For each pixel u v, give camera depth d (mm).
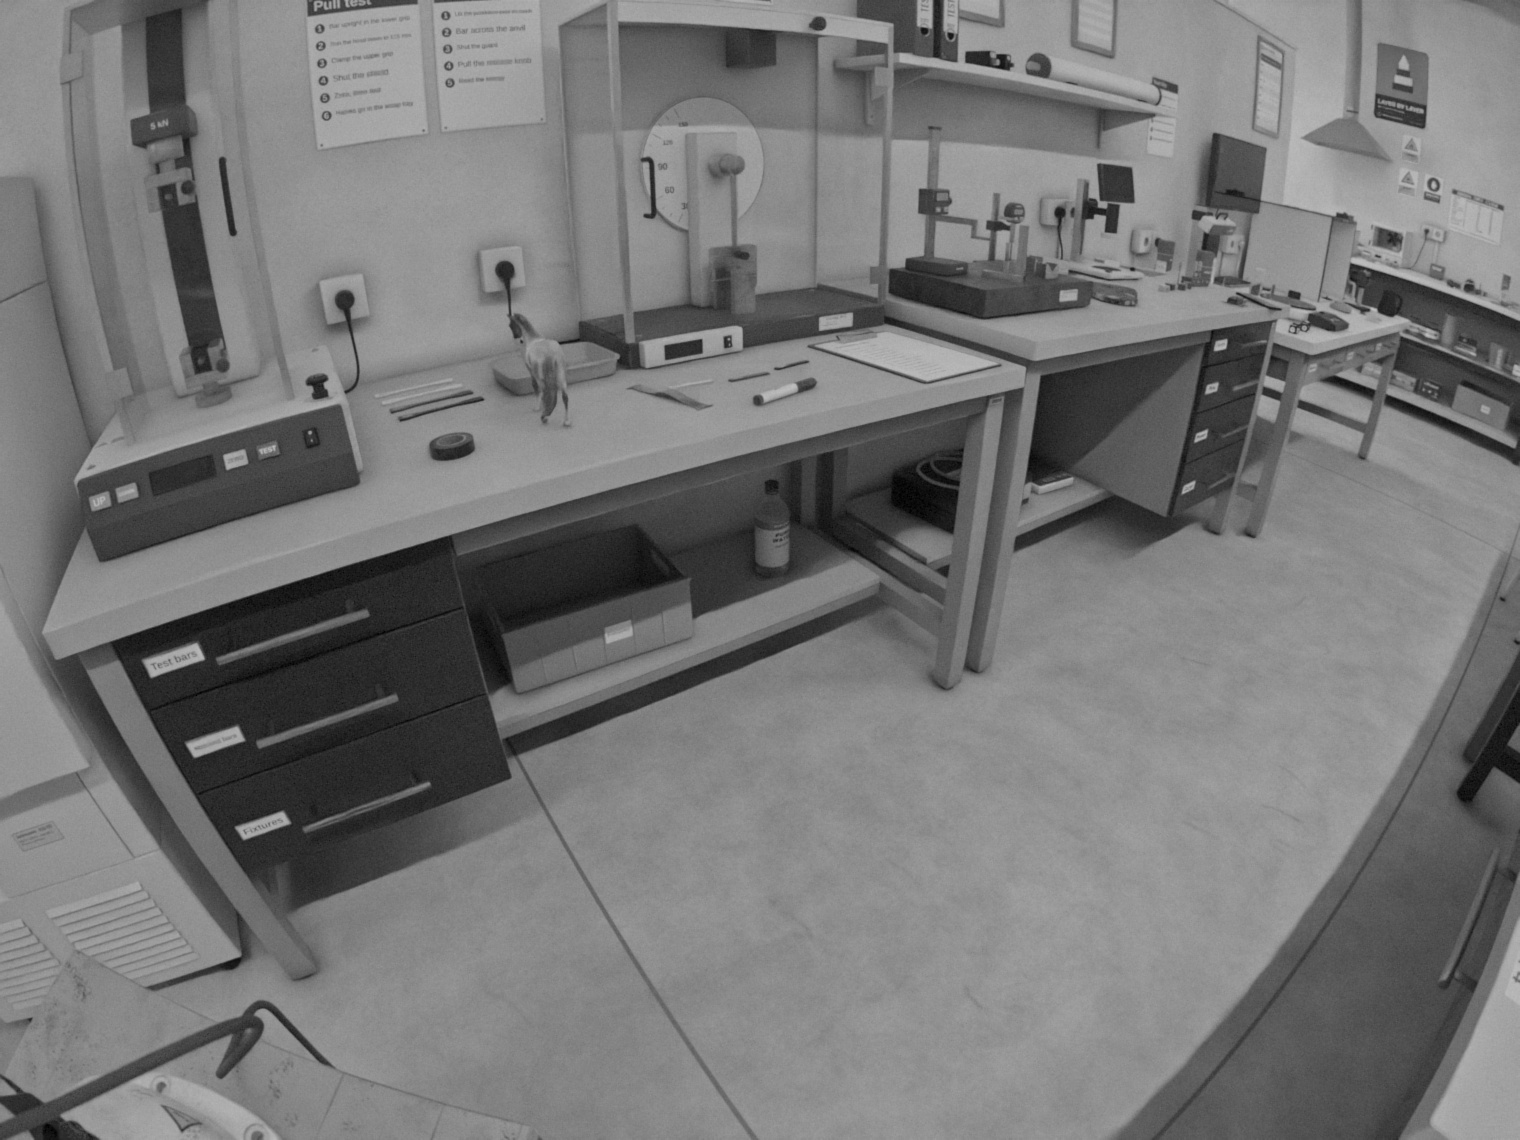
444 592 973
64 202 909
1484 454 3360
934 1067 1012
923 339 1565
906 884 1325
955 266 1624
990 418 1444
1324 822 1349
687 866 1370
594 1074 1007
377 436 1121
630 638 1580
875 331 1621
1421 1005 926
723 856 1391
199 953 1006
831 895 1310
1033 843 1390
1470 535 2473
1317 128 4138
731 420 1129
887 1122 938
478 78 1248
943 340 1616
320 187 1186
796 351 1470
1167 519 2572
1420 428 3664
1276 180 3051
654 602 1570
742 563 1944
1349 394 4157
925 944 1211
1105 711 1713
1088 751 1601
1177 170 2555
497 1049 1032
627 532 1783
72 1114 203
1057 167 2190
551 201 1448
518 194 1404
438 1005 1090
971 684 1820
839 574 1894
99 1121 211
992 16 1793
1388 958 1035
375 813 1049
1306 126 4203
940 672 1788
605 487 1011
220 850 917
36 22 690
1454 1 2702
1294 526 2529
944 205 1610
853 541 2133
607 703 1777
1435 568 2245
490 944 1204
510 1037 1052
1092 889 1283
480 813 1470
